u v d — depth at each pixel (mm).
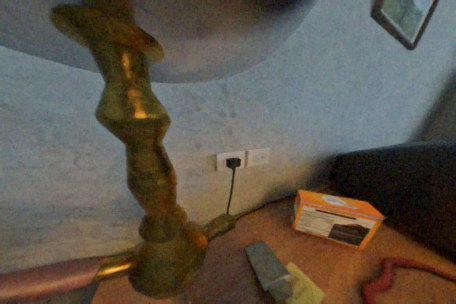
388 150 363
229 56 72
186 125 262
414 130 1088
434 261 276
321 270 258
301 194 341
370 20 380
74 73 174
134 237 305
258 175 419
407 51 542
